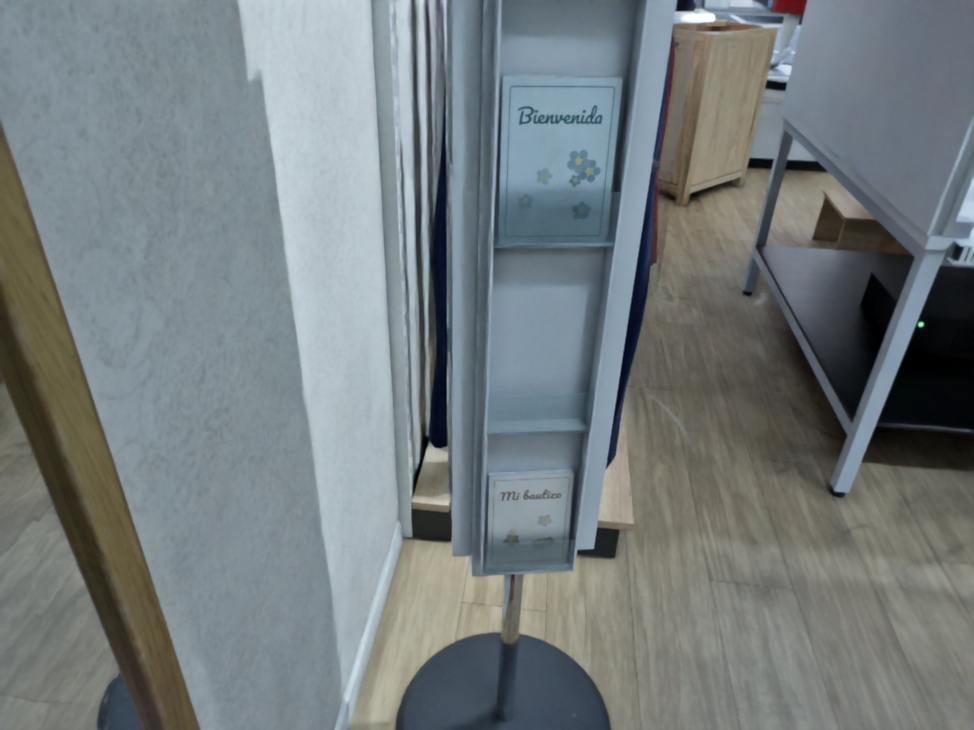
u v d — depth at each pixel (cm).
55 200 45.1
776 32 380.8
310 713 110.4
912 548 175.4
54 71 44.2
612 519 164.4
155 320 57.6
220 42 64.7
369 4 110.9
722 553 172.2
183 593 66.2
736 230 360.6
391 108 120.0
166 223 58.1
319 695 114.6
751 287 293.4
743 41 365.6
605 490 172.8
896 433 216.0
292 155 84.1
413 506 168.4
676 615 156.2
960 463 204.5
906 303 159.8
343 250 107.5
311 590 105.6
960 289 221.3
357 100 108.5
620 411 157.0
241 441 76.2
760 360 250.9
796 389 235.4
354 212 111.8
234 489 75.5
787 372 244.4
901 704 139.8
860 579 166.5
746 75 380.5
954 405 188.9
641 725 134.4
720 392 232.7
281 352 85.7
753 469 199.6
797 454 205.9
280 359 85.5
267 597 87.8
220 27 64.5
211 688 74.0
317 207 94.3
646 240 134.7
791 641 151.3
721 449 206.9
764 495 190.4
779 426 217.4
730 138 396.3
